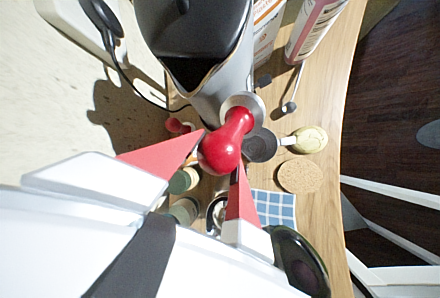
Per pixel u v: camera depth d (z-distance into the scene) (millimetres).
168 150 53
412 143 924
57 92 186
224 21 99
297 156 285
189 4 102
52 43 190
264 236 60
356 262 349
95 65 224
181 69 197
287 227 277
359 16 265
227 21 99
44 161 176
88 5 194
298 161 279
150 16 112
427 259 595
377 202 960
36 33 181
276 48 294
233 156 72
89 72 216
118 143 246
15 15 173
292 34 239
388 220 954
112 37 210
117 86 250
